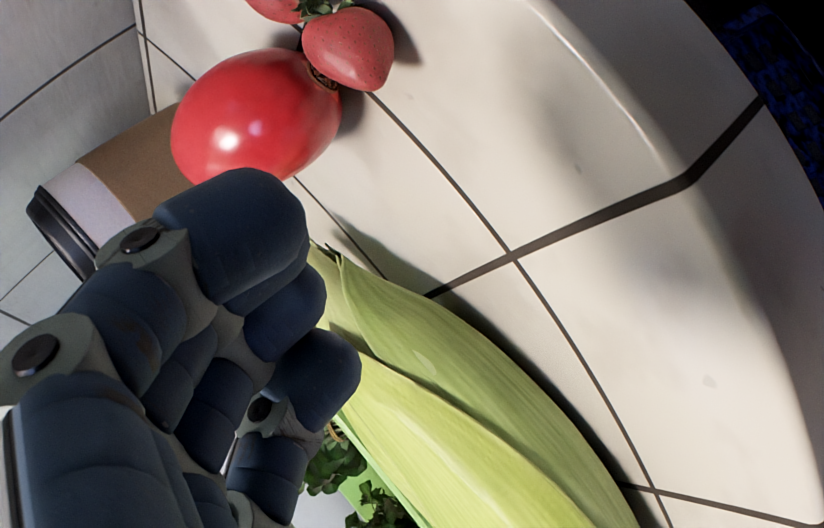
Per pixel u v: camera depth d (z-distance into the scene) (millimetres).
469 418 195
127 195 219
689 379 123
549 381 195
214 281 56
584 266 132
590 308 143
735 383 106
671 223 92
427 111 134
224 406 85
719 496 140
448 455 201
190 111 148
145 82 278
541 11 74
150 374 52
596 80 79
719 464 131
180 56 216
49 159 292
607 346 148
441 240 187
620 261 117
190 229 52
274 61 134
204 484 79
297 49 152
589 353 160
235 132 145
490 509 198
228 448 88
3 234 331
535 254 147
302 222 57
